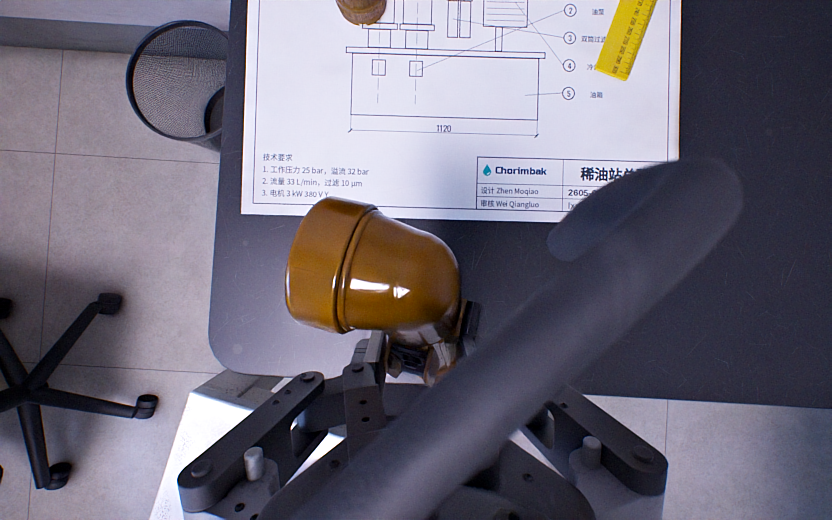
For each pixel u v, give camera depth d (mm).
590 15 375
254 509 102
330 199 141
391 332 146
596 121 374
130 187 1106
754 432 1114
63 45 1084
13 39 1067
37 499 1092
